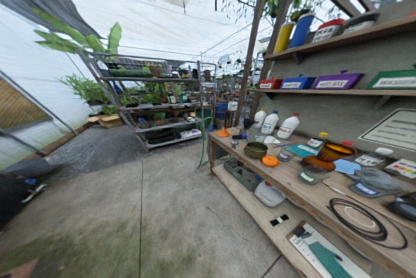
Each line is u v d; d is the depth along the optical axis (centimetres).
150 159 162.8
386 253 22.7
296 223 69.4
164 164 151.5
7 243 75.6
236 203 98.9
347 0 113.2
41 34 229.7
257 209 77.8
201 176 129.8
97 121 327.3
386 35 37.7
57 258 68.4
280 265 64.2
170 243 74.1
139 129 156.9
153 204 99.3
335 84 45.4
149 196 106.8
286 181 40.4
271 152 58.4
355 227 26.9
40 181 127.0
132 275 61.7
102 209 96.0
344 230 27.3
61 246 73.6
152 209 95.2
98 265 65.4
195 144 203.8
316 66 56.5
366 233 25.8
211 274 61.5
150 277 60.9
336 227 29.0
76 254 69.9
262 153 48.7
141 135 189.4
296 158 53.2
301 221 70.4
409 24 31.1
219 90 1216.4
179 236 77.5
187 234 78.5
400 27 32.6
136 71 113.8
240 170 109.3
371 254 24.7
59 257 68.8
